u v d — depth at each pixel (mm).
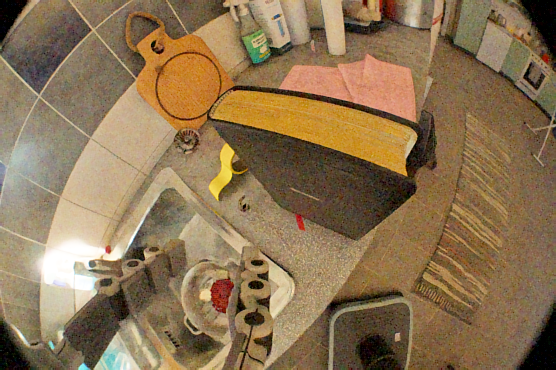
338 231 278
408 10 444
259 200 361
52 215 250
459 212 884
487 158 899
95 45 196
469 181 923
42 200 213
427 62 396
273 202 351
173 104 420
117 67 278
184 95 431
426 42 445
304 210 261
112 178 406
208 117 141
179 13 308
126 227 445
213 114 144
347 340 660
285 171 156
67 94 199
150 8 241
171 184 451
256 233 334
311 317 246
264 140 123
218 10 381
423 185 1071
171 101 412
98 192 378
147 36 277
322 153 100
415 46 445
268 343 53
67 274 295
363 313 703
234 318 60
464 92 1212
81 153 296
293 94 124
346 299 948
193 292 427
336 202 160
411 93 359
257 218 346
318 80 458
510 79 895
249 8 446
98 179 366
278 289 279
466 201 886
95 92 263
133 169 458
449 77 1352
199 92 459
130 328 355
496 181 798
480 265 659
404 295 833
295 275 284
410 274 877
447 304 673
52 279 228
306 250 297
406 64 412
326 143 101
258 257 119
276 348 233
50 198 237
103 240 433
